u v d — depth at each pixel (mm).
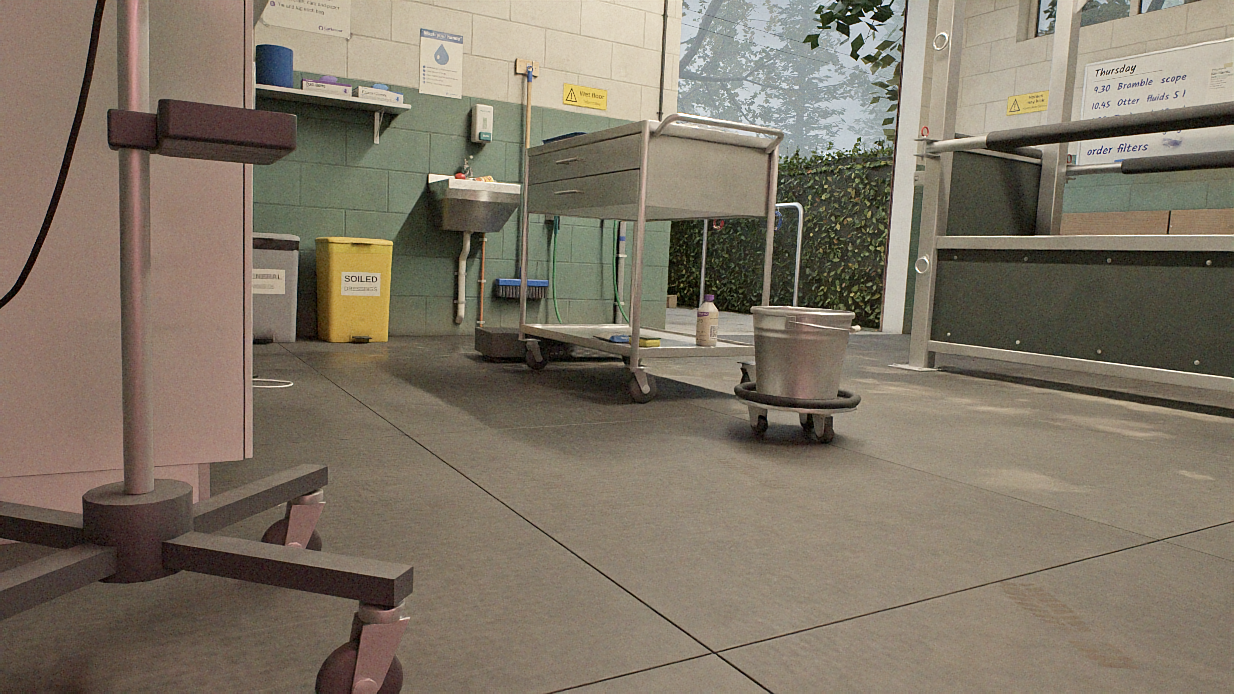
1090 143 5455
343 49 4193
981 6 6159
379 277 4080
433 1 4393
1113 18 13432
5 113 1118
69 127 1156
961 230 4209
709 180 2667
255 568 785
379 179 4360
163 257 1234
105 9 1161
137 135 778
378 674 760
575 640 962
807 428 2330
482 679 862
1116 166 4205
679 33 5188
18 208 1137
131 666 852
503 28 4606
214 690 814
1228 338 2909
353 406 2370
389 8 4283
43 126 1141
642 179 2513
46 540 852
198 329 1269
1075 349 3393
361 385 2754
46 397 1180
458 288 4611
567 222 4946
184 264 1249
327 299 3993
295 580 774
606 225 5083
